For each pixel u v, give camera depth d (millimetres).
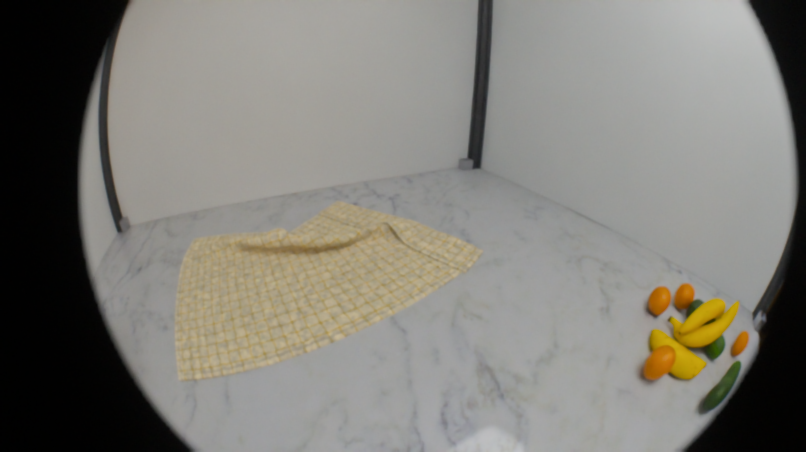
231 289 255
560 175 654
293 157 588
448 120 834
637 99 411
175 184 369
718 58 166
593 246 459
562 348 235
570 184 629
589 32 466
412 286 346
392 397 179
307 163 618
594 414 128
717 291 211
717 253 238
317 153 626
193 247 303
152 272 182
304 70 524
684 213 337
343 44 555
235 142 472
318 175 648
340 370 200
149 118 251
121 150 175
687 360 108
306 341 222
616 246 453
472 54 791
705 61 207
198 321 169
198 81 342
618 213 506
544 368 211
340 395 168
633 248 439
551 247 461
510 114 774
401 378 204
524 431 134
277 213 505
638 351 191
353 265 376
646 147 417
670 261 367
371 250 420
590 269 386
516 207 635
